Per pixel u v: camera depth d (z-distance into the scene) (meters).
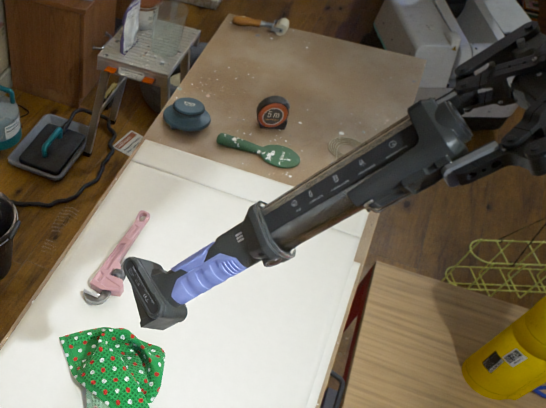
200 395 0.957
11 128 2.388
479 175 0.417
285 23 1.548
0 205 1.974
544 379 0.918
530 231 2.085
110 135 2.482
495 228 2.100
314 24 2.932
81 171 2.356
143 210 1.186
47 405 0.957
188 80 1.470
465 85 0.447
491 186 2.223
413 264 2.017
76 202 2.254
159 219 1.192
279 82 1.451
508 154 0.401
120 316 1.055
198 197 1.225
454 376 1.015
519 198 2.182
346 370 1.065
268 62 1.503
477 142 2.372
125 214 1.204
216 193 1.230
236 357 0.996
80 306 1.071
